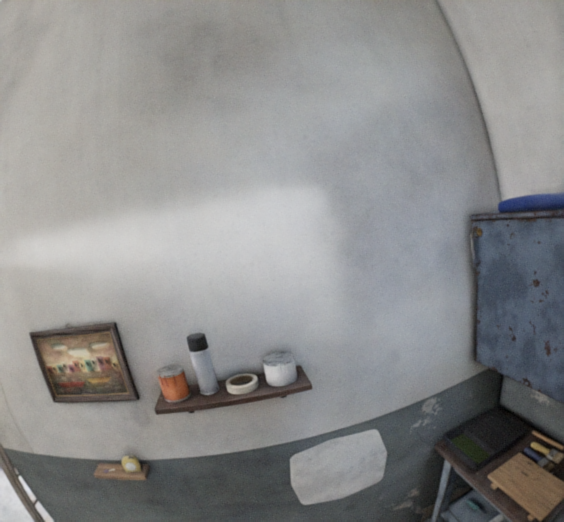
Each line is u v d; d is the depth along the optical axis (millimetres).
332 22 1052
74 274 970
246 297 1056
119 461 1012
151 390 1024
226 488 1079
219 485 1074
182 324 1031
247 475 1088
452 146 1145
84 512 987
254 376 1003
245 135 1031
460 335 1191
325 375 1109
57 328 965
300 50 1041
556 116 748
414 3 1102
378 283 1119
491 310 1064
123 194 984
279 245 1063
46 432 961
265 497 1106
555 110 742
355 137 1083
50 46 890
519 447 893
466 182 1161
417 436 1192
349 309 1108
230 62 1009
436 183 1138
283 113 1044
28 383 947
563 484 498
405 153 1114
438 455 1226
